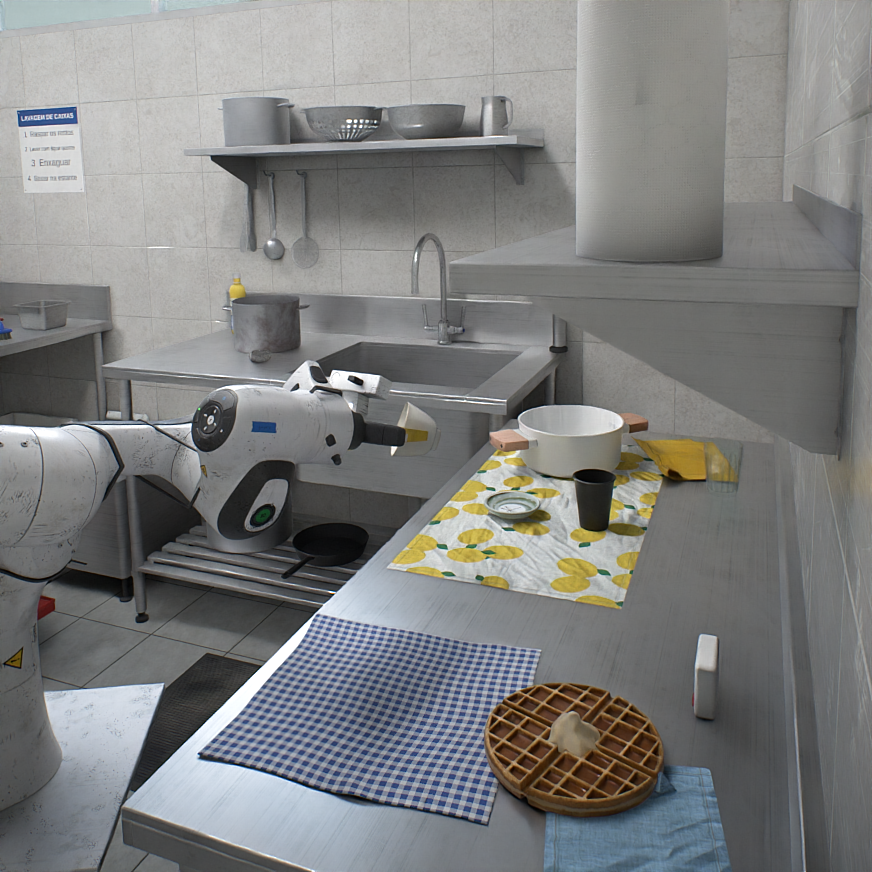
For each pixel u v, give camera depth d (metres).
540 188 2.719
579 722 0.812
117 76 3.313
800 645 0.829
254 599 2.890
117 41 3.290
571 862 0.691
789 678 0.813
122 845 1.828
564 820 0.736
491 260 0.626
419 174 2.875
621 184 0.593
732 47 2.444
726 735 0.844
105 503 2.832
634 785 0.753
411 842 0.717
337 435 0.965
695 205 0.588
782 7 2.380
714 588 1.141
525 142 2.489
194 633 2.681
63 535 0.758
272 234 3.126
